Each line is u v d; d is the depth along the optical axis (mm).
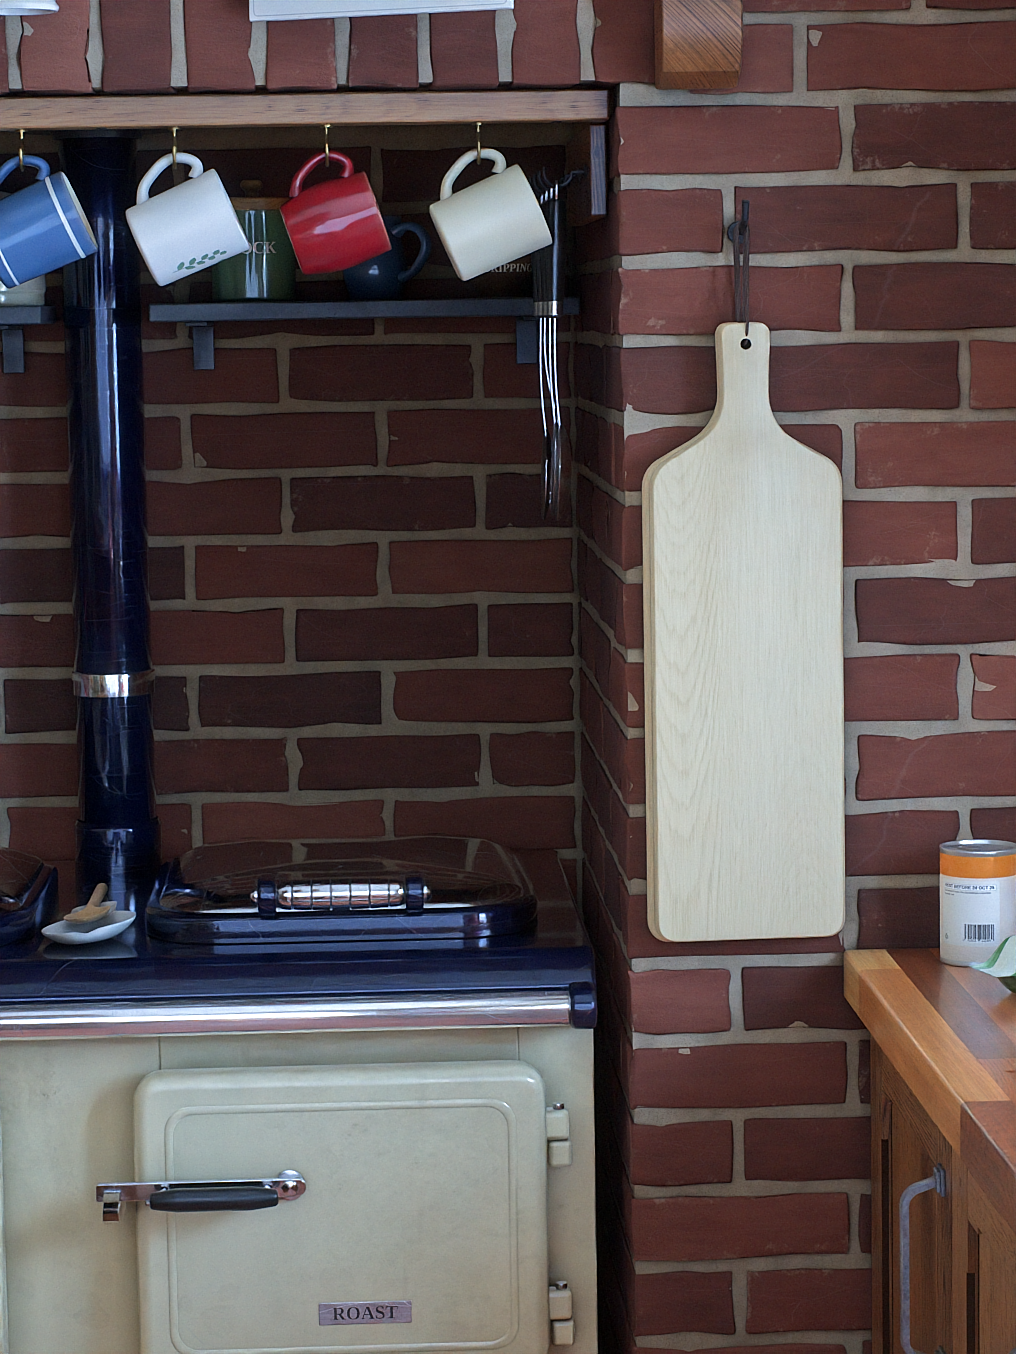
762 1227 3351
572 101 3264
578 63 3223
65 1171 3362
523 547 3960
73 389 3810
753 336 3209
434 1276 3331
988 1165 2564
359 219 3248
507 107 3262
